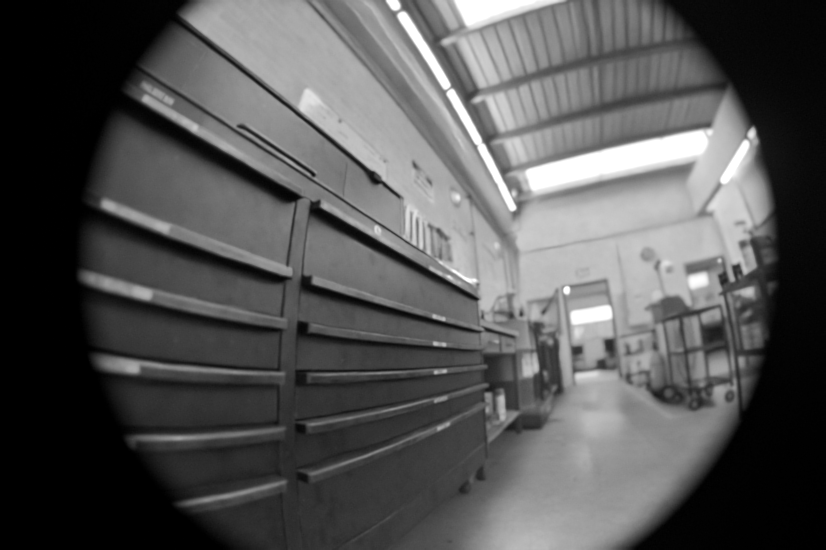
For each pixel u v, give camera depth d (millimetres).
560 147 5238
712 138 3771
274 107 638
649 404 2469
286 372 492
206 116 413
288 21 1458
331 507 488
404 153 2637
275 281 515
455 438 1054
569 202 6779
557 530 777
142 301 298
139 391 266
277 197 549
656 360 2714
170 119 331
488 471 1496
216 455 334
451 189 3602
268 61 1309
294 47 1500
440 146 3577
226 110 514
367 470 610
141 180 311
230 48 1085
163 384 299
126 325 271
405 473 733
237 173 470
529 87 3971
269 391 453
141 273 302
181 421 306
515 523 882
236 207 462
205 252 399
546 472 1361
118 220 278
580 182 6155
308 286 587
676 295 2659
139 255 303
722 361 3999
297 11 1537
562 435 2054
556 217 6837
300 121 717
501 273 5425
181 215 368
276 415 451
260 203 510
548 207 7000
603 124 4603
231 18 1075
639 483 965
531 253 6895
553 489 1132
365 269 772
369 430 653
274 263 486
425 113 3052
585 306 9453
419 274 1042
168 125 350
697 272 7371
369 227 819
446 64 3618
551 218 6890
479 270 4116
